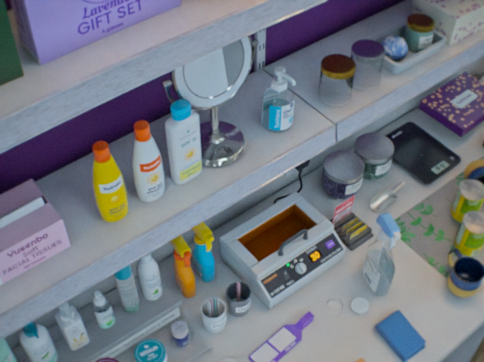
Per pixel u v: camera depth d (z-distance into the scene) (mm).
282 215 1757
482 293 1631
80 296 1585
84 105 896
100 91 902
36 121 861
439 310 1600
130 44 932
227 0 1007
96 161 1092
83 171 1281
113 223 1193
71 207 1219
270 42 1481
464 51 1541
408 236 1758
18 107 843
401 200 1845
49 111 866
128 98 1310
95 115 1281
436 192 1863
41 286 1100
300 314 1601
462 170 1922
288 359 1519
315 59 1516
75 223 1193
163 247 1684
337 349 1534
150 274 1480
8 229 1088
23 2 830
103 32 937
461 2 1540
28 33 878
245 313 1593
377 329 1553
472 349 2015
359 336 1557
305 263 1630
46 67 899
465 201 1725
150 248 1201
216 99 1205
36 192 1144
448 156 1936
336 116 1383
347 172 1796
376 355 1521
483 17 1575
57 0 854
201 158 1253
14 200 1132
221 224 1849
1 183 1229
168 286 1658
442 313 1594
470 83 2058
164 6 979
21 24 887
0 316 1057
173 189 1248
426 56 1517
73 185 1256
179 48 950
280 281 1596
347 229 1750
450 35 1535
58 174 1276
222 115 1387
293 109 1325
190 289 1605
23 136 859
